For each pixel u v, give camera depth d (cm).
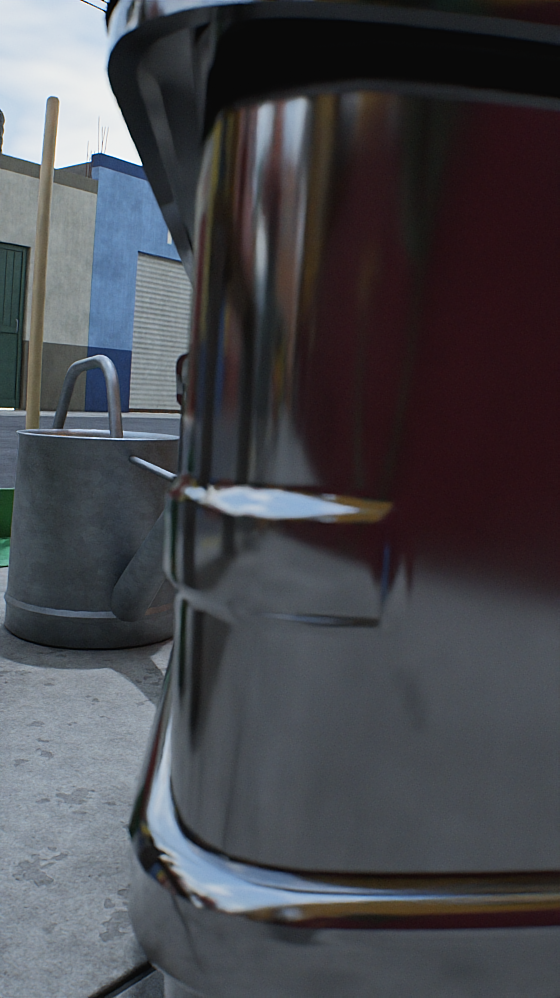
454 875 12.8
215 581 12.5
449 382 11.8
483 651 12.3
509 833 12.8
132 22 10.6
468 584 12.2
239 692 12.7
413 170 11.4
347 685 12.3
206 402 12.8
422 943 12.2
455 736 12.5
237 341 12.2
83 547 80.9
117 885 41.6
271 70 11.6
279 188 11.7
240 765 12.8
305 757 12.5
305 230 11.6
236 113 12.0
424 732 12.5
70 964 34.7
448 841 12.7
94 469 80.5
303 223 11.6
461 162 11.4
